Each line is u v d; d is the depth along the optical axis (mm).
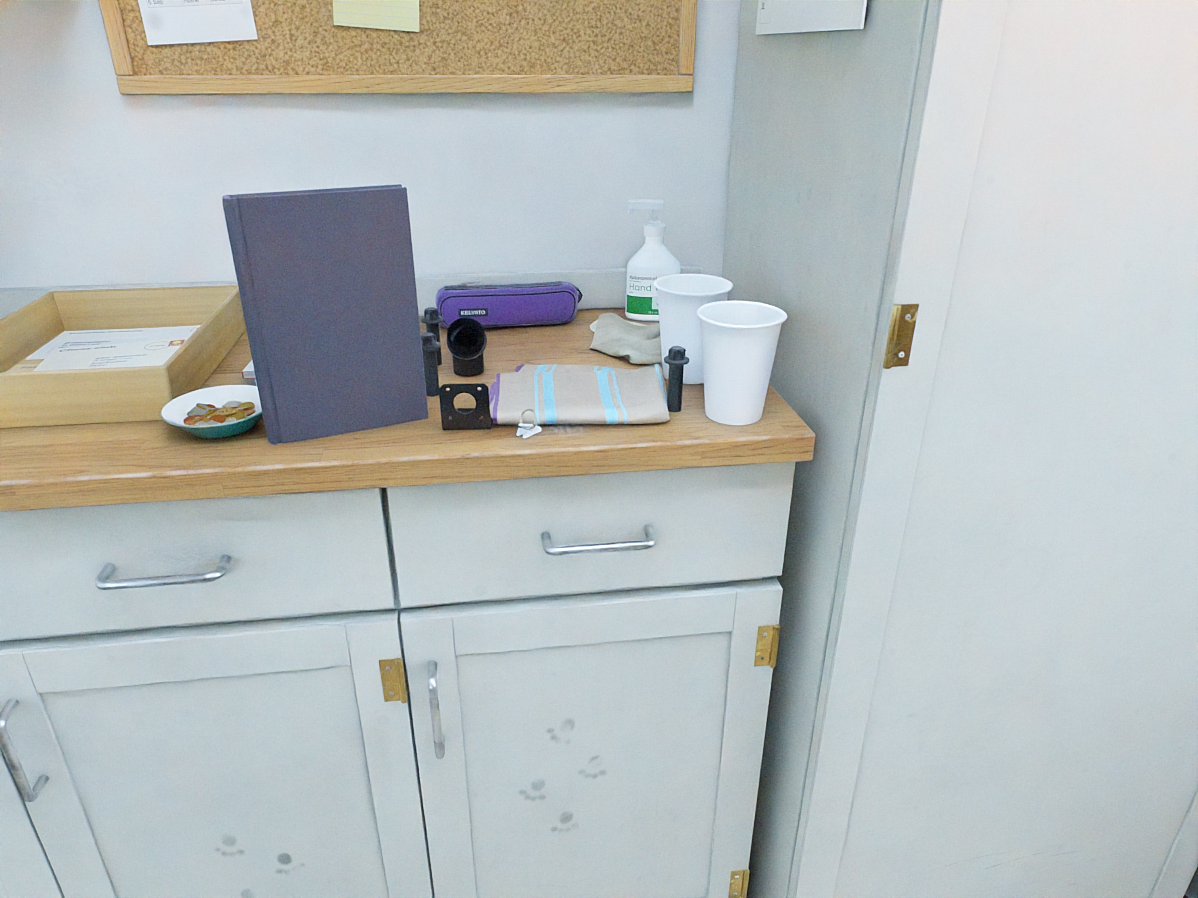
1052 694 997
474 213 1172
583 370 971
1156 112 701
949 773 1034
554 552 837
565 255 1216
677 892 1154
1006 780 1055
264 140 1094
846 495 854
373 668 906
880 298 761
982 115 676
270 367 774
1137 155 715
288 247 738
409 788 991
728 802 1081
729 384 827
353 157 1118
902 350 758
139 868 993
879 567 868
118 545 805
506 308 1124
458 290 1123
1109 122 699
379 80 1064
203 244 1139
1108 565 919
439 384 953
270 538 825
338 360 798
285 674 900
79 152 1070
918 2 664
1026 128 691
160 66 1029
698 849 1120
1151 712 1037
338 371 802
